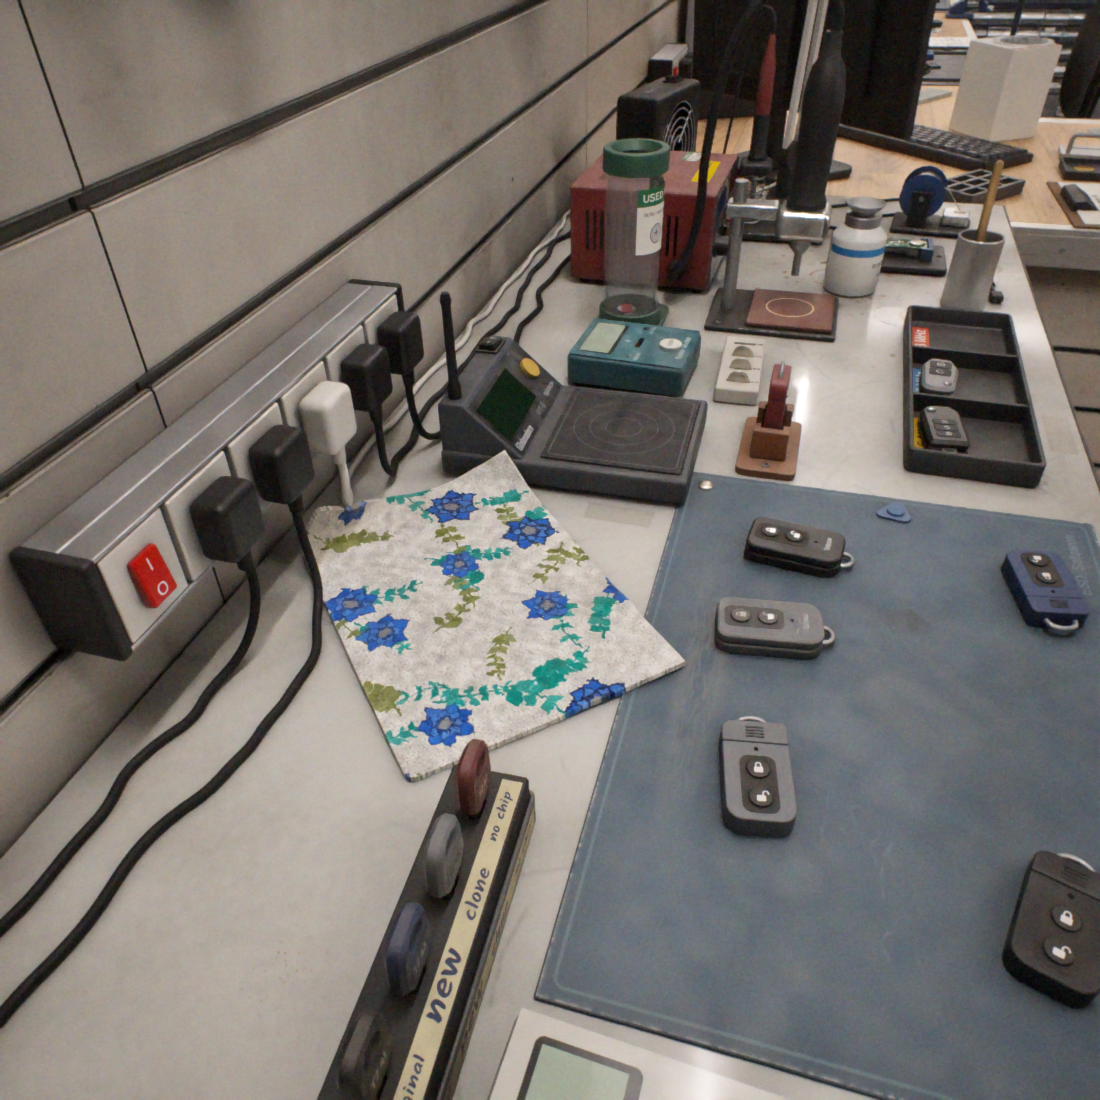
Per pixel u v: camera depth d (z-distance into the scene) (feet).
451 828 1.215
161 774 1.605
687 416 2.411
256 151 1.850
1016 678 1.740
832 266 3.238
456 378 2.211
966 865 1.422
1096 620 1.866
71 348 1.463
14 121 1.300
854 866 1.424
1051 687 1.719
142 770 1.613
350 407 1.939
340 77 2.115
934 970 1.291
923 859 1.432
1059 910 1.308
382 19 2.262
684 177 3.244
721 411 2.614
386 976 1.111
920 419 2.461
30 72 1.313
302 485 1.796
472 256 3.127
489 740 1.629
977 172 4.704
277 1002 1.280
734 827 1.468
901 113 4.248
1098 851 1.439
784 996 1.265
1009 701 1.693
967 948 1.316
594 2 4.075
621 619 1.876
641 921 1.357
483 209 3.145
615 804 1.524
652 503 2.248
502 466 2.266
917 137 5.227
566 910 1.373
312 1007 1.273
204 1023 1.260
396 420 2.581
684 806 1.519
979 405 2.499
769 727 1.595
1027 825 1.479
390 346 2.172
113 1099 1.187
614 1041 1.103
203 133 1.687
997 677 1.742
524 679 1.749
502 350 2.467
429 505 2.233
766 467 2.324
